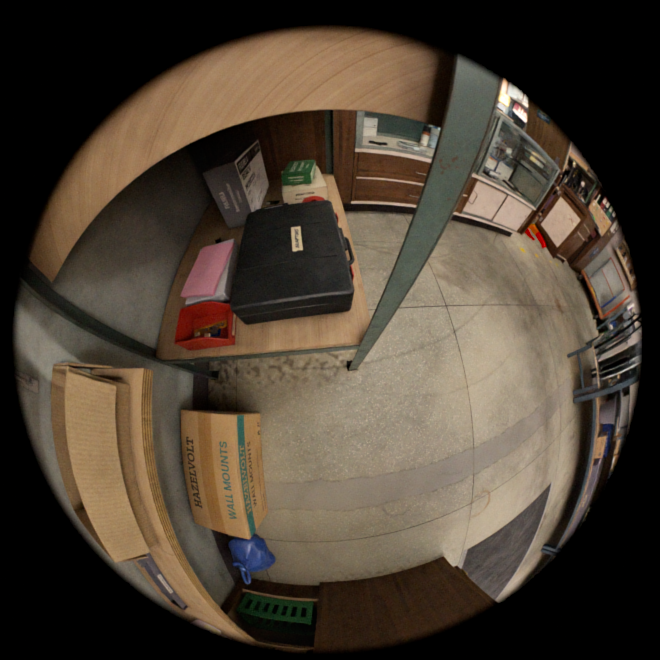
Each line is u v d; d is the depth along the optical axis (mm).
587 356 590
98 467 64
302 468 558
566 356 625
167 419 400
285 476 547
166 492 284
